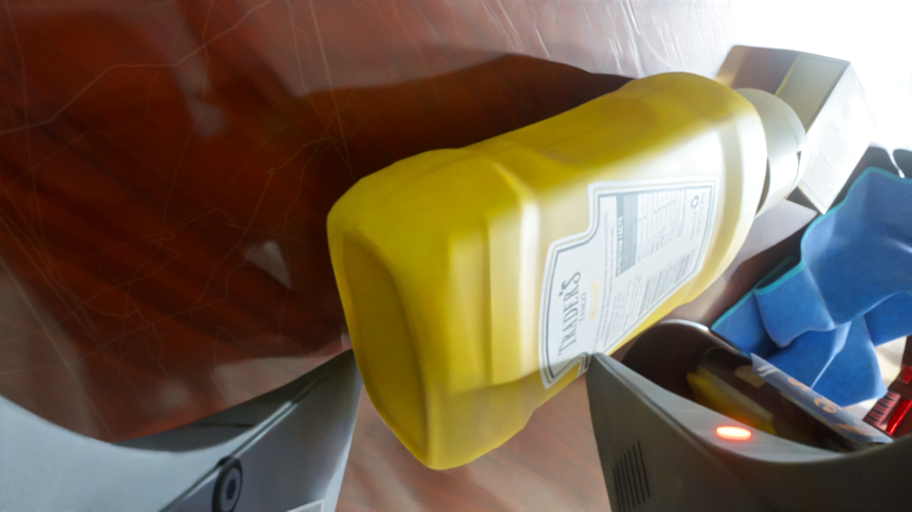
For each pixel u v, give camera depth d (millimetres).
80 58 94
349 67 122
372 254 105
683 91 144
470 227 101
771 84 223
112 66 97
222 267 126
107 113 100
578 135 134
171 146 108
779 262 311
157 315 122
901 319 373
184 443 76
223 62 107
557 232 115
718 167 145
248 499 83
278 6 108
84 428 124
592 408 146
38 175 98
